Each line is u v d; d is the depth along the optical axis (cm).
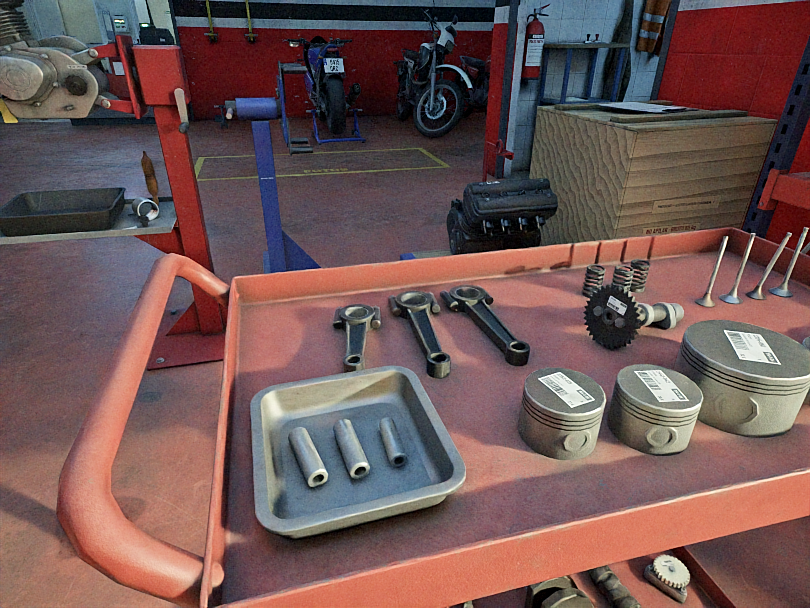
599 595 96.1
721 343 46.3
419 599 31.1
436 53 617.4
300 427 42.4
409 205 369.0
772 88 198.3
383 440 42.4
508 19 389.5
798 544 122.9
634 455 42.5
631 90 457.3
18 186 405.5
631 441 43.1
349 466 39.1
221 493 35.8
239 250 288.7
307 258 204.1
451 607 93.8
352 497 38.0
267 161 181.1
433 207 364.8
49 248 289.3
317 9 713.6
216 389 174.3
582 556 33.6
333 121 585.2
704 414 45.9
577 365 54.1
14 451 148.8
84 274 258.3
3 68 143.2
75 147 547.9
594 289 69.1
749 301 67.6
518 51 397.6
